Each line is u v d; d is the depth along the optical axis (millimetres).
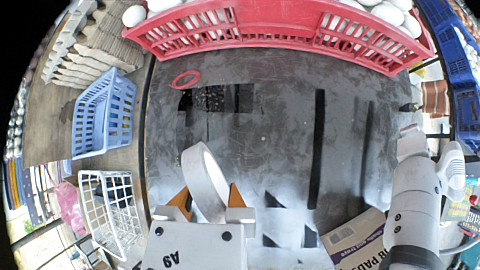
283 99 268
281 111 273
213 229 84
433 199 92
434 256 62
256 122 278
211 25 166
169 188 311
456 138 345
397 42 124
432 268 56
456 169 75
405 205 112
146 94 280
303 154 287
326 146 282
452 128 357
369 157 282
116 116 228
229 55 250
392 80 240
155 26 121
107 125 191
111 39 104
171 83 263
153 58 252
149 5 74
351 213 308
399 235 97
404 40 105
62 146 163
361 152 281
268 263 339
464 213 419
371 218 271
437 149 1071
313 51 230
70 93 136
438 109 408
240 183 302
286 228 318
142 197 320
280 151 288
